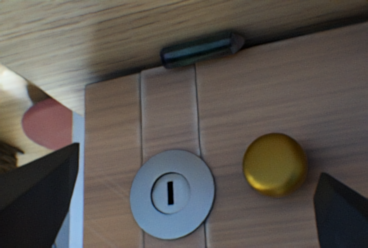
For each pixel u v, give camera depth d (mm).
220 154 229
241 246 214
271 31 236
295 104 224
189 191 227
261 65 235
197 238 221
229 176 224
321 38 229
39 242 144
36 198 135
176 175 231
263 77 233
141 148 243
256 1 216
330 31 229
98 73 264
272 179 195
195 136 236
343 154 211
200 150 233
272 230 211
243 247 213
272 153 198
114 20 223
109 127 252
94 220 240
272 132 224
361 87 216
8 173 137
